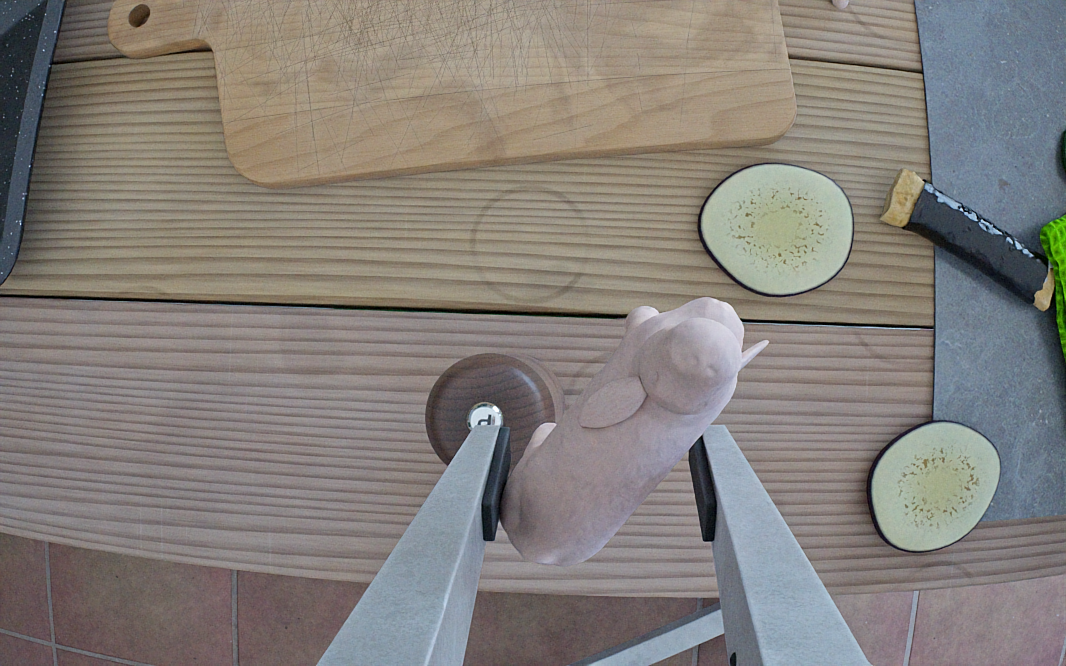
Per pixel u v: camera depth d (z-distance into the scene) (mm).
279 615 1346
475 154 481
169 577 1362
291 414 497
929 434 460
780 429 479
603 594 479
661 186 491
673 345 134
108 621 1363
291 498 493
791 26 493
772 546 130
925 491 457
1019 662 1257
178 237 507
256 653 1344
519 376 325
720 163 490
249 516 494
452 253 496
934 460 458
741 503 145
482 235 496
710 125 474
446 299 495
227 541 494
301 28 493
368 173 486
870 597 1289
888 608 1285
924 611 1280
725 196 477
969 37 483
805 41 492
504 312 511
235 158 490
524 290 492
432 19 488
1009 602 1268
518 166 497
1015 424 466
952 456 457
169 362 503
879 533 462
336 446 494
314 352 498
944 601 1278
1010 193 475
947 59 483
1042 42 479
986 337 470
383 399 494
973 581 464
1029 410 465
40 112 474
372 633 111
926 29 485
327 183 499
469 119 482
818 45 491
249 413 498
